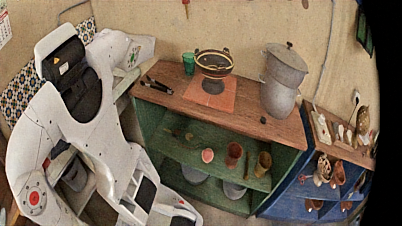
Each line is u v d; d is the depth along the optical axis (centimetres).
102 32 72.2
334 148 30.7
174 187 127.8
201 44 82.8
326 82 42.6
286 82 41.5
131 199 41.1
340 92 34.9
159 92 75.7
